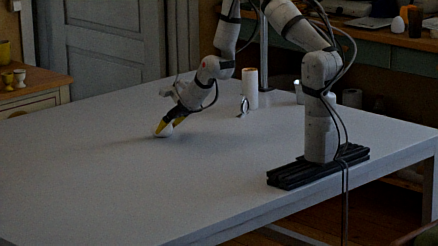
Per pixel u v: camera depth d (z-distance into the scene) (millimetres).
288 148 3412
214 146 3445
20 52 4378
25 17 4346
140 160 3330
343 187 3125
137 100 3967
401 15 4540
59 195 3057
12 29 4327
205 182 3134
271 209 2995
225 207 2946
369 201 5043
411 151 3423
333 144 3145
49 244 2729
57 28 5683
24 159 3360
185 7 4996
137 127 3653
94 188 3105
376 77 5300
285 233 4161
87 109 3869
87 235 2779
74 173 3229
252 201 2984
